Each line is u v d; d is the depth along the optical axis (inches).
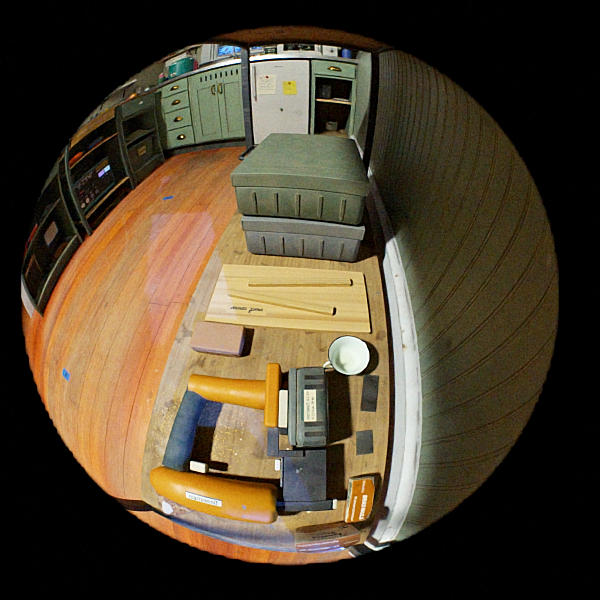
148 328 25.20
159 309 26.94
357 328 18.66
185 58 29.94
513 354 5.60
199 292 21.59
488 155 6.27
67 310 26.37
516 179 4.45
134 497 11.15
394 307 20.80
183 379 16.35
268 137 24.73
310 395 12.98
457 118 7.83
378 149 29.92
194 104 49.49
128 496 10.77
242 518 7.99
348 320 19.13
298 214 19.73
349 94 52.85
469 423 7.35
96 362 21.59
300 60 35.93
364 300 20.35
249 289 21.16
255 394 13.49
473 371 8.60
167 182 51.54
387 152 25.38
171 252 33.47
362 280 21.77
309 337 18.76
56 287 29.88
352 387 16.12
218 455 12.89
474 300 9.54
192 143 63.00
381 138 27.49
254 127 57.12
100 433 15.77
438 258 14.02
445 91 7.03
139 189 51.62
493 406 5.95
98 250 35.62
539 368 3.24
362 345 16.51
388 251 23.55
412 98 13.52
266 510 8.41
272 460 12.88
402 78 13.48
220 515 8.03
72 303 27.33
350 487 10.59
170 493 8.45
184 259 32.35
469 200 9.52
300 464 11.18
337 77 40.62
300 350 18.08
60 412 14.63
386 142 25.28
